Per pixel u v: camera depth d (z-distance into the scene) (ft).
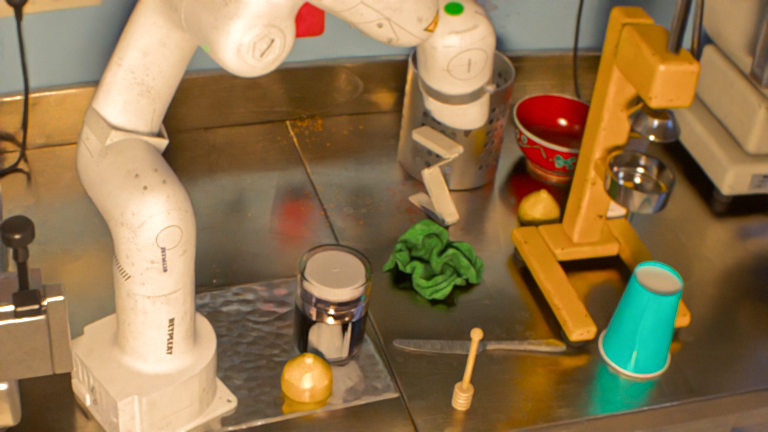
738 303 4.568
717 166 4.959
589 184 4.362
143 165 3.454
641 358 4.183
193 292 3.714
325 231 4.745
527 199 4.817
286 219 4.790
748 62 4.676
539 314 4.452
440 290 4.450
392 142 5.221
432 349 4.279
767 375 4.277
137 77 3.496
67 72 4.922
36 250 4.602
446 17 3.453
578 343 4.320
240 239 4.688
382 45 5.190
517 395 4.146
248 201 4.865
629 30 3.767
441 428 4.022
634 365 4.211
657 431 4.296
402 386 4.154
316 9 4.849
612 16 3.889
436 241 4.569
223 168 5.025
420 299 4.480
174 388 3.790
